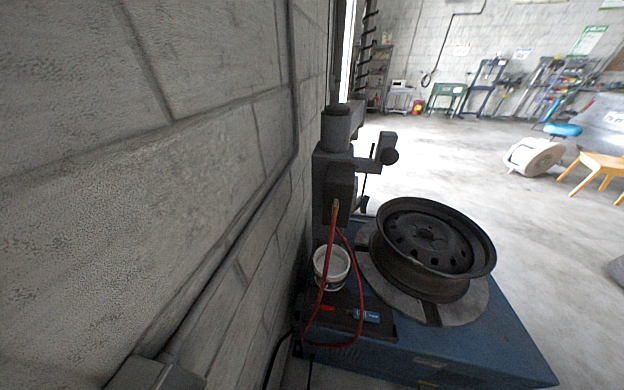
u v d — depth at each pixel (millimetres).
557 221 2020
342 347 734
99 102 150
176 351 232
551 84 4995
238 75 328
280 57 500
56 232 135
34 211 124
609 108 2717
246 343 493
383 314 729
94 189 153
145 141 190
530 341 668
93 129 149
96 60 146
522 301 1348
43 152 125
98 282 163
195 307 270
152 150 196
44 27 120
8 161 113
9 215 115
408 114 6074
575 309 1305
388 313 732
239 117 344
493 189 2524
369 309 744
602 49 4630
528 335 683
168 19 197
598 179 2735
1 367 120
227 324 387
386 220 873
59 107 130
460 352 643
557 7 4375
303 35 685
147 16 178
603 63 4767
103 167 157
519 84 5322
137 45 175
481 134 4414
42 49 120
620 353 1108
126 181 175
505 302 776
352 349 766
